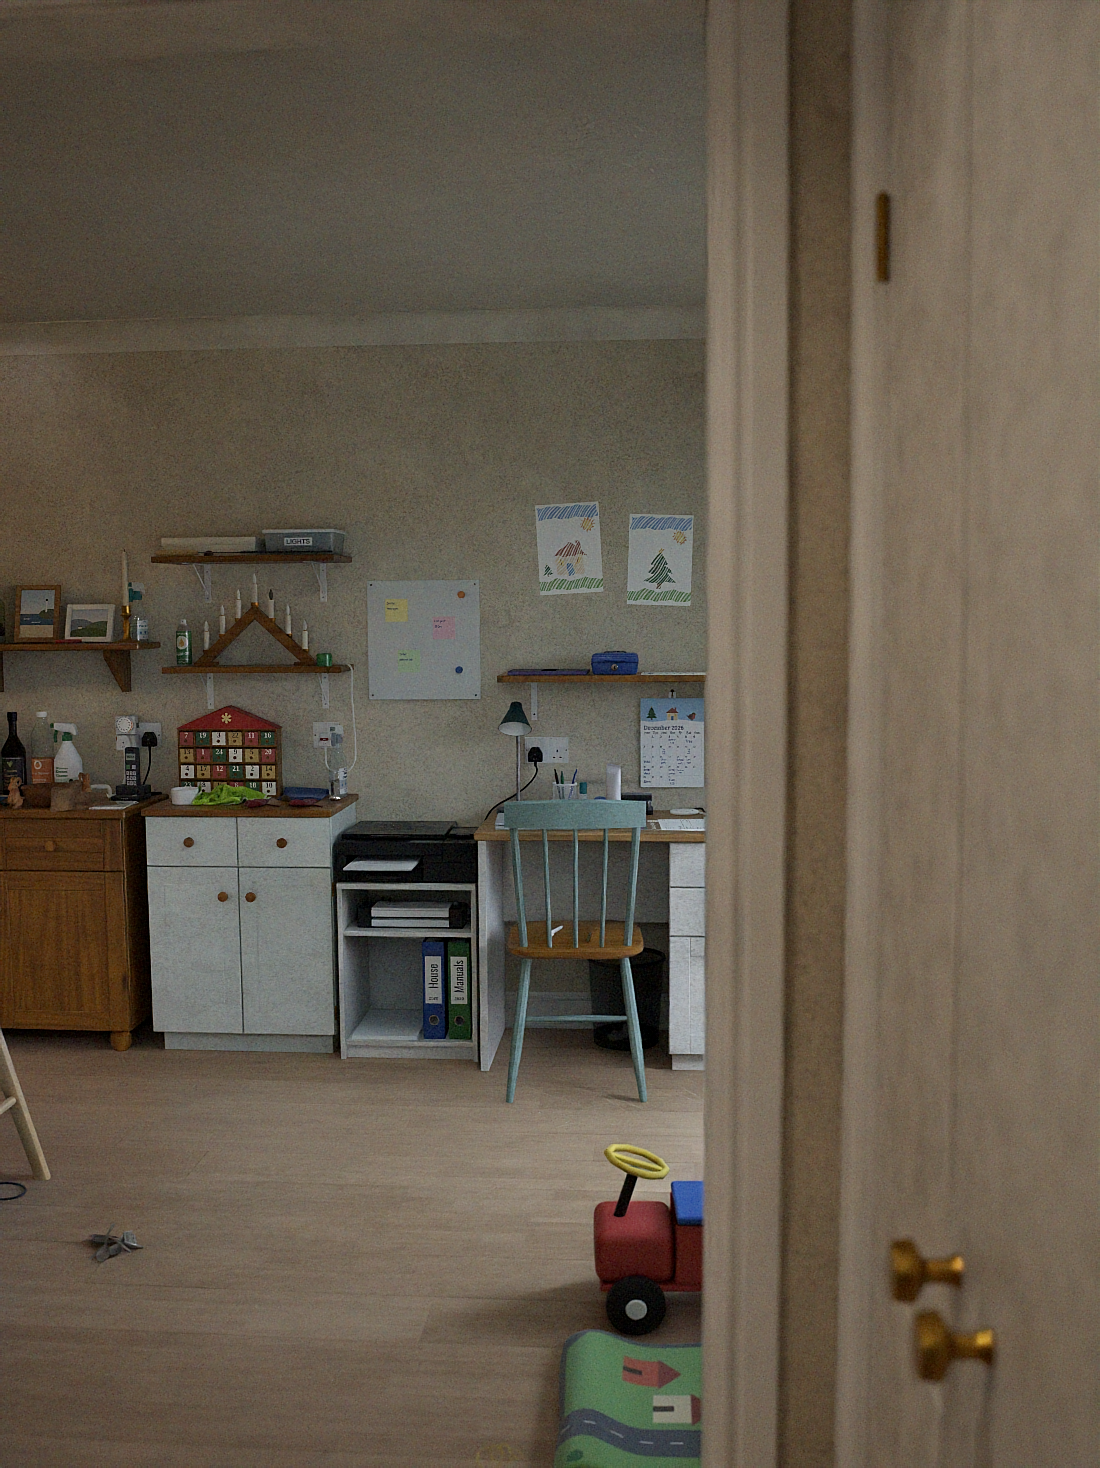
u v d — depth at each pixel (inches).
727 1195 57.31
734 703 55.49
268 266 159.76
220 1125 158.75
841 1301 55.79
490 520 190.44
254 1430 99.17
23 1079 174.06
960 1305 37.23
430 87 104.22
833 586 55.48
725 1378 58.03
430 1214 135.31
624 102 107.73
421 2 55.27
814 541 55.38
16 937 183.65
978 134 35.08
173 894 182.13
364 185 128.95
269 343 190.20
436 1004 182.15
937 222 40.02
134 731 194.56
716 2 53.48
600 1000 185.50
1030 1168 29.68
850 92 53.72
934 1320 33.35
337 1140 154.28
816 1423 58.65
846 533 55.26
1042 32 28.40
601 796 188.20
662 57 98.64
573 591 190.40
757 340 54.15
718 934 56.67
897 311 48.01
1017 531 31.52
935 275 40.41
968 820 36.78
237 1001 182.87
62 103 106.11
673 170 125.11
